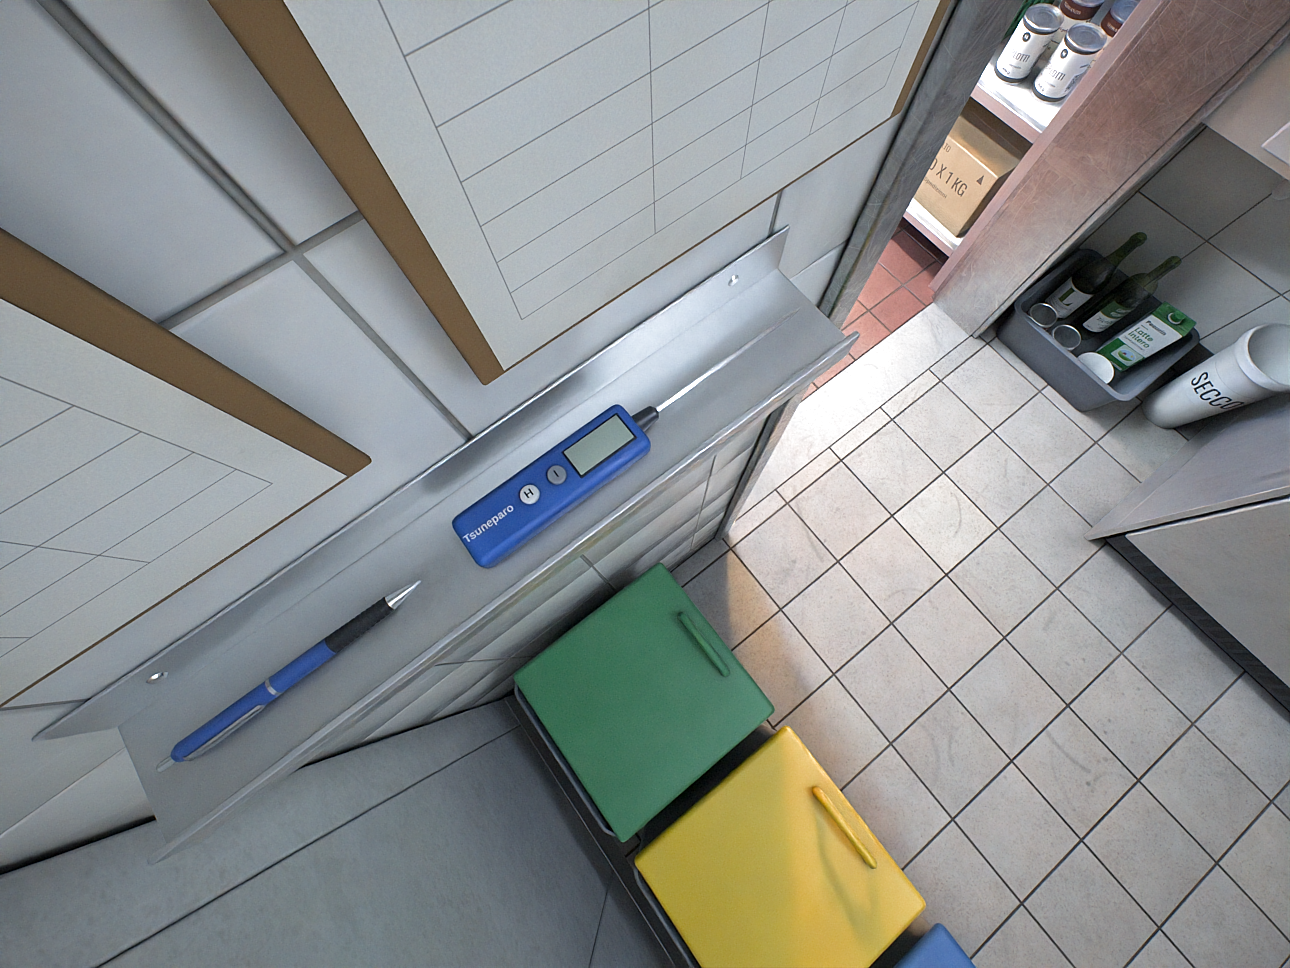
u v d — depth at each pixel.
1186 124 0.947
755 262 0.306
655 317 0.283
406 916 0.534
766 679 1.327
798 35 0.167
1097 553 1.403
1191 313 1.434
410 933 0.525
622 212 0.180
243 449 0.156
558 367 0.268
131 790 0.339
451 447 0.262
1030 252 1.292
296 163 0.124
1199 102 0.915
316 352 0.168
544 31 0.118
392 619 0.274
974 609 1.367
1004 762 1.265
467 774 0.831
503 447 0.289
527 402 0.270
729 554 1.418
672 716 0.772
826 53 0.182
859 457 1.489
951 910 1.183
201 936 0.367
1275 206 1.191
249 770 0.255
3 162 0.097
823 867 0.714
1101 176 1.085
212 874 0.398
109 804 0.335
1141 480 1.458
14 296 0.097
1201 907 1.180
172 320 0.135
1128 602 1.366
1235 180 1.216
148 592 0.179
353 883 0.503
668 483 0.294
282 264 0.141
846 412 1.529
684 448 0.299
